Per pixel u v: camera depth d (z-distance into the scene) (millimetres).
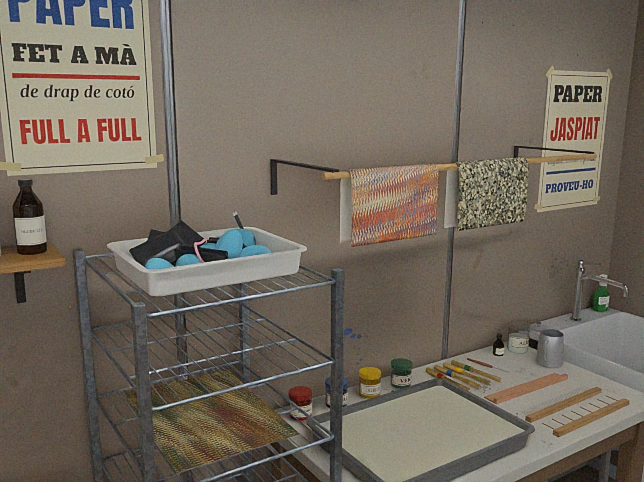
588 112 2613
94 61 1532
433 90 2137
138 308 1151
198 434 1473
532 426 1792
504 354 2444
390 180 1665
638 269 2801
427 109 2139
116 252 1377
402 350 2296
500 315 2561
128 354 1727
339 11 1878
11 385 1575
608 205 2823
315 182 1950
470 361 2378
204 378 1767
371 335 2199
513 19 2277
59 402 1649
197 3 1643
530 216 2543
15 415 1594
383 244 2148
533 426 1792
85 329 1596
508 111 2355
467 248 2378
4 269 1348
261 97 1794
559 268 2716
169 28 1617
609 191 2806
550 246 2652
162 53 1622
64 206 1561
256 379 1972
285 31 1795
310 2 1820
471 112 2253
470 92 2231
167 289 1265
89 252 1616
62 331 1617
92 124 1558
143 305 1156
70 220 1575
